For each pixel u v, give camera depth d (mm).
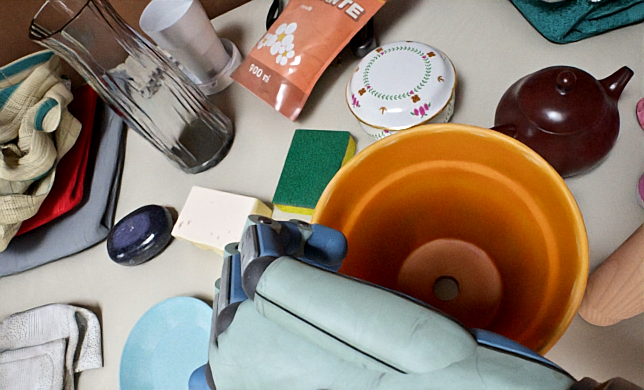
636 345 259
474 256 309
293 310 92
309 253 143
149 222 404
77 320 405
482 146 228
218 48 468
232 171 434
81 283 439
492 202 258
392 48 361
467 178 255
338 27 395
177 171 460
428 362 81
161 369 360
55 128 436
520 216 240
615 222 295
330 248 142
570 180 319
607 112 281
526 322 212
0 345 390
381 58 359
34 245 471
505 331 238
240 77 432
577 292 173
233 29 537
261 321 98
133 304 404
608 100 287
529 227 235
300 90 406
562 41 366
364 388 84
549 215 214
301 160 382
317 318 90
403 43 361
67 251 441
